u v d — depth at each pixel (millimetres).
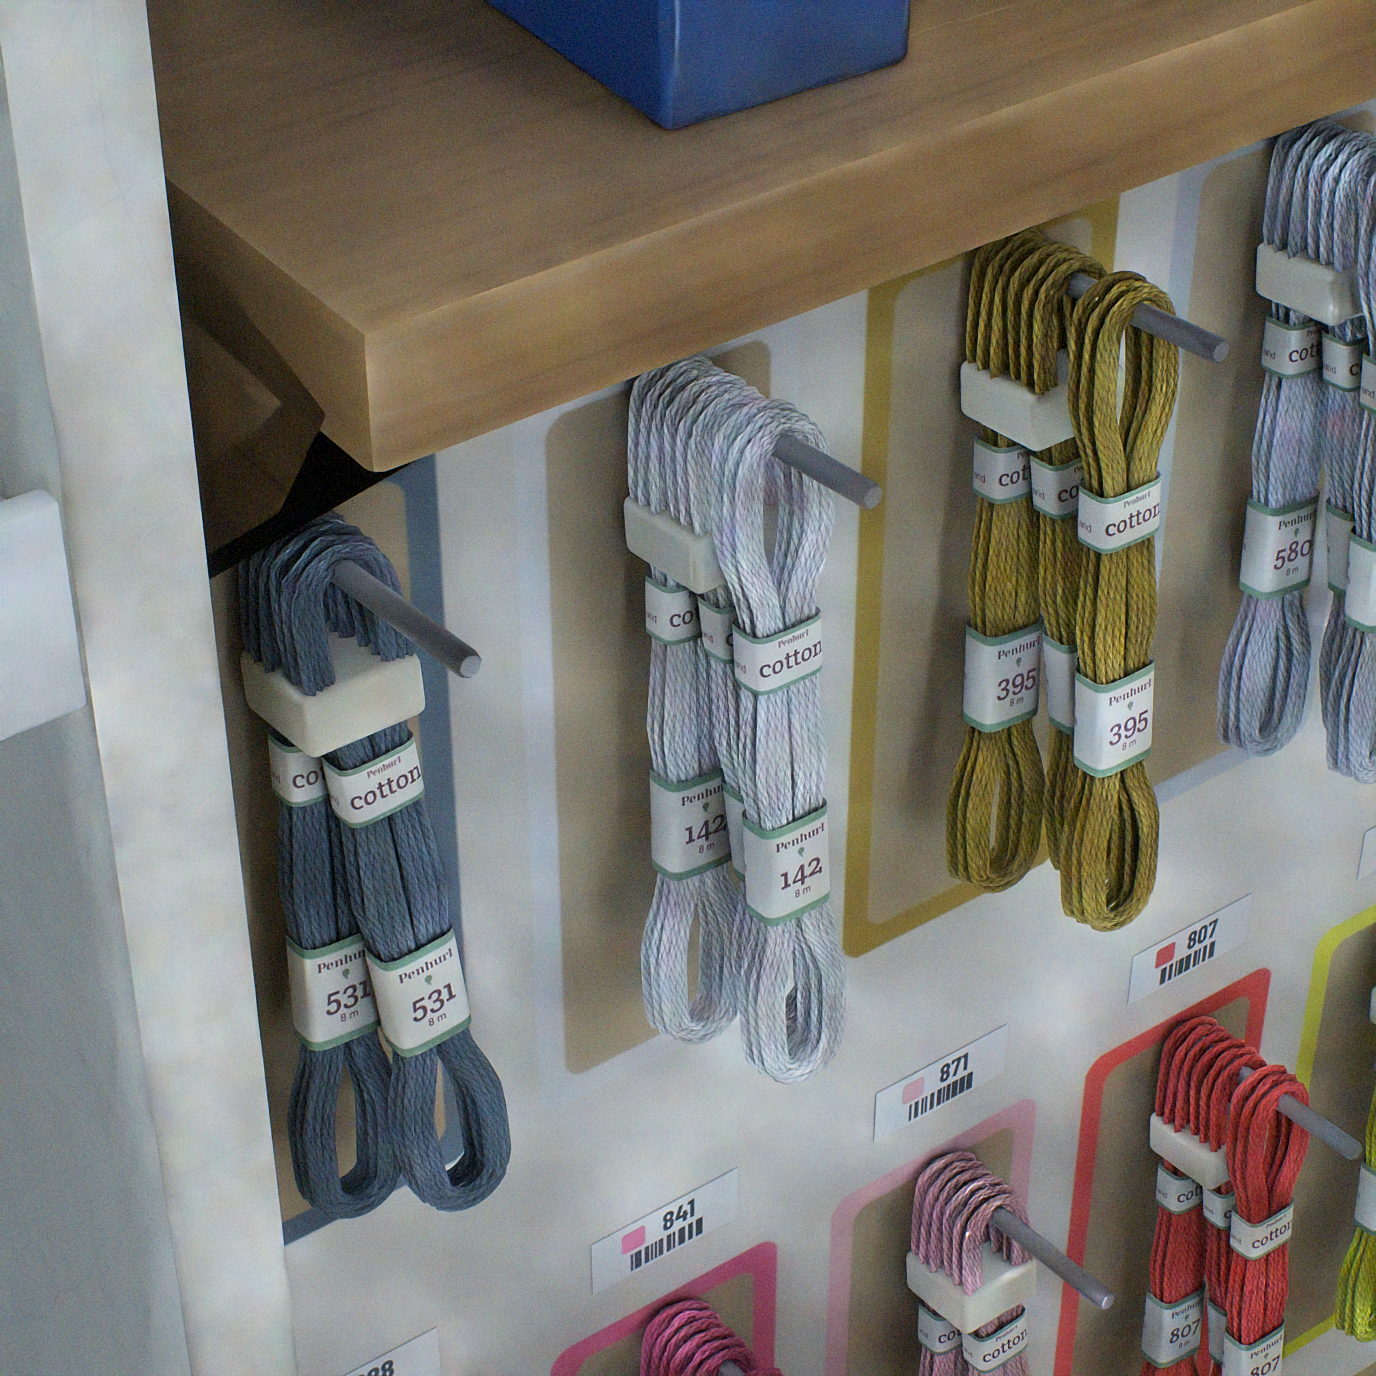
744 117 354
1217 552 705
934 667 664
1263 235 649
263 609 527
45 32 287
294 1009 576
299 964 567
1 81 288
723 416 554
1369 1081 876
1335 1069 861
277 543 524
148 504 321
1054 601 632
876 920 697
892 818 682
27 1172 424
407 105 356
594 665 601
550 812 615
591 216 336
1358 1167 899
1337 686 685
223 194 340
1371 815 804
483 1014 633
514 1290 686
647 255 334
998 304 600
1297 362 659
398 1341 670
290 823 554
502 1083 648
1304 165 636
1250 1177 779
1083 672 626
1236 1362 819
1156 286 587
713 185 341
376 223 335
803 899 600
